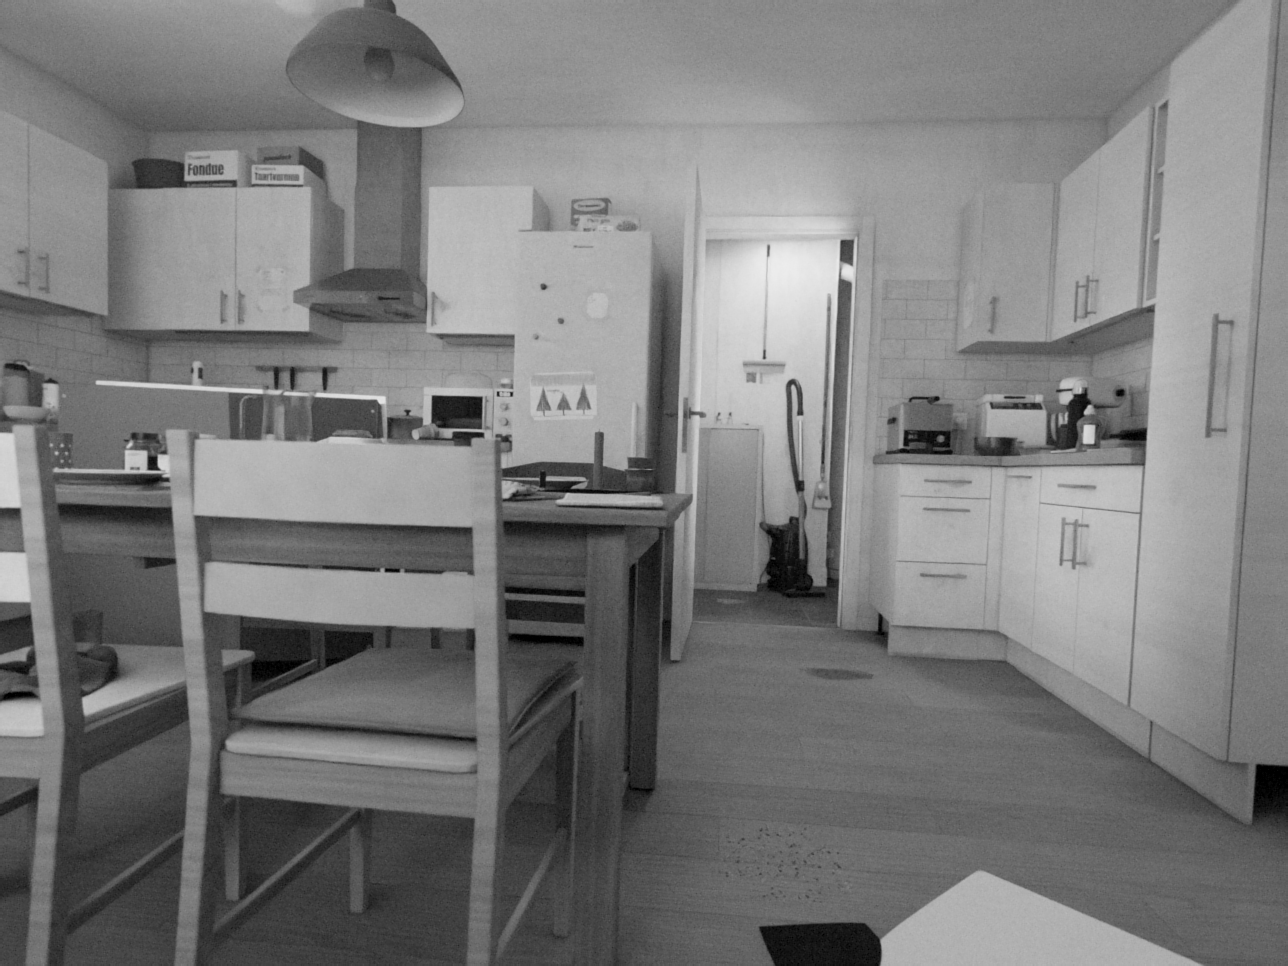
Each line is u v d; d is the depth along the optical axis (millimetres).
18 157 3047
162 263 3835
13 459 907
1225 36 1868
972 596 3254
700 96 3559
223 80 3545
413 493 839
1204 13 2818
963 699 2728
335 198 4054
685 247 3048
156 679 1186
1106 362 3568
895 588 3284
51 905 943
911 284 3781
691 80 3415
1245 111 1783
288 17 3021
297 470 846
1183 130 2029
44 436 909
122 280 3860
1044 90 3409
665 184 3880
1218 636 1809
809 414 5310
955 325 3769
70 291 3310
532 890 1077
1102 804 1877
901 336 3796
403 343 4049
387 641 1854
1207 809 1867
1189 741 1905
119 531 1228
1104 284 2939
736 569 5033
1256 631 1769
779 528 5086
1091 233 3062
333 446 838
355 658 1209
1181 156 2033
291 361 4115
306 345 4103
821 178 3803
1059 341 3398
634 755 1868
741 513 5014
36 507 908
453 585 861
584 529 1153
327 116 3886
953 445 3794
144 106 3837
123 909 1316
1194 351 1944
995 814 1801
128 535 1227
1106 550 2352
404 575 860
